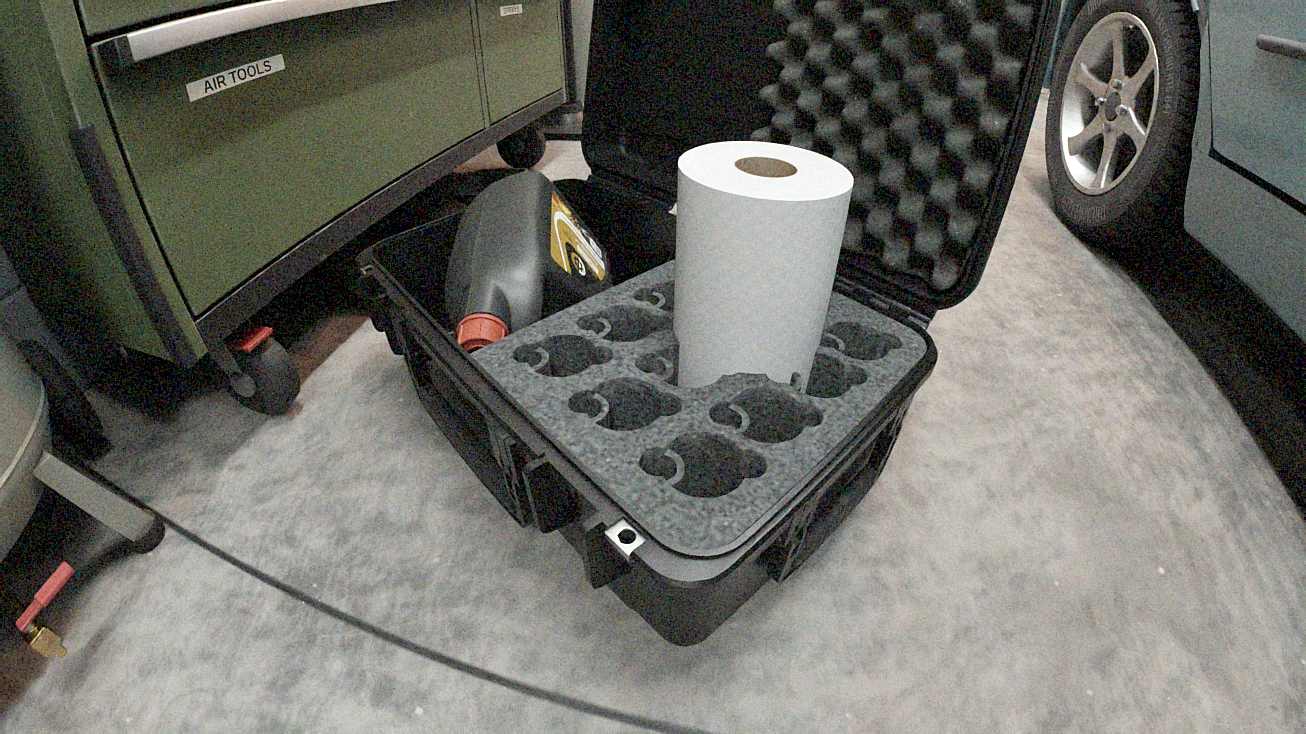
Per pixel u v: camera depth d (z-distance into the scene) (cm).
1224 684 27.1
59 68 26.1
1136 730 27.0
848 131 47.6
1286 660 26.3
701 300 38.5
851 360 40.9
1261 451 46.4
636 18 66.3
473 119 87.4
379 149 66.6
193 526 46.8
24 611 28.4
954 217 41.5
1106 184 88.1
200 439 57.2
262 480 52.3
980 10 34.7
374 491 51.6
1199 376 59.6
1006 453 52.1
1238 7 41.3
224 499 49.9
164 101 36.0
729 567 27.4
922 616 38.9
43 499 47.4
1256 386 56.4
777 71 53.9
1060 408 57.0
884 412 36.1
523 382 40.0
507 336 44.8
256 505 49.6
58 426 54.5
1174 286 81.8
